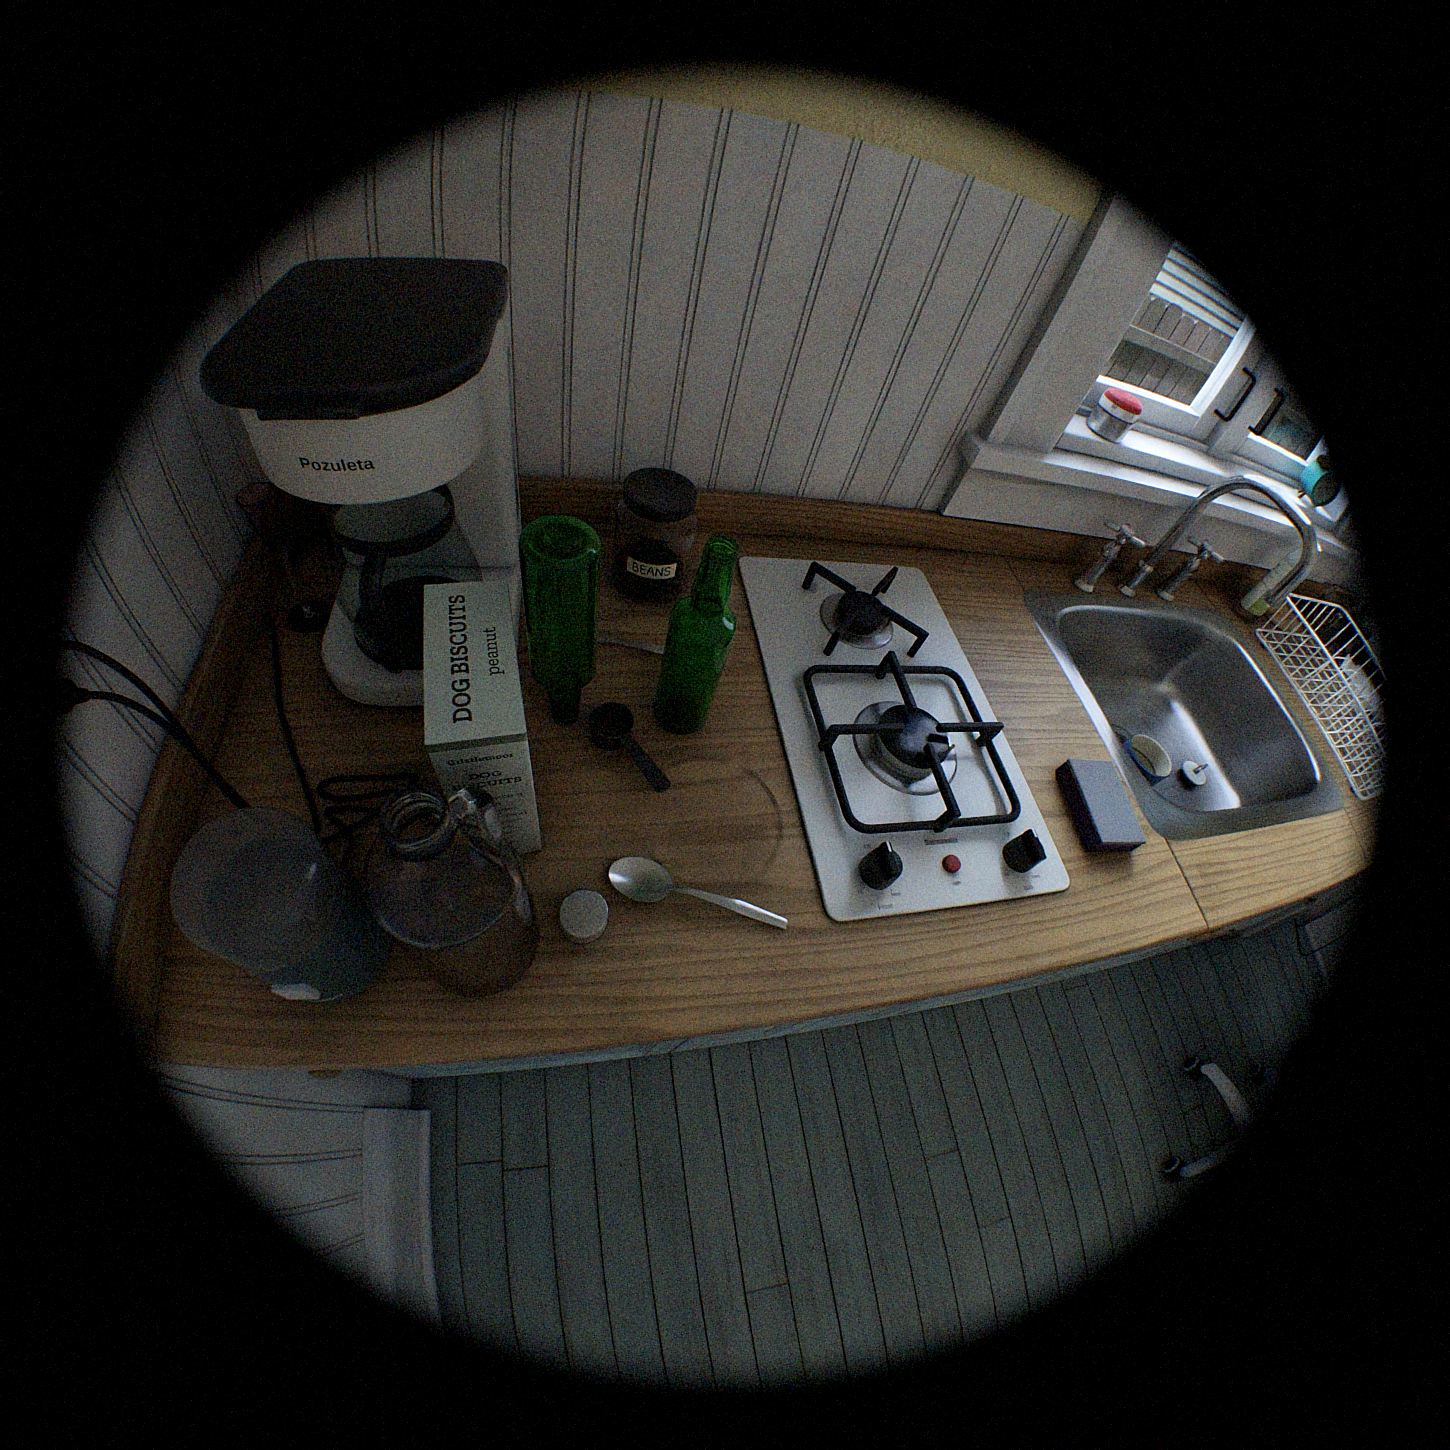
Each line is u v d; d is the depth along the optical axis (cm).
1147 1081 137.3
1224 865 66.0
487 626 39.9
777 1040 129.1
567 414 66.1
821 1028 120.3
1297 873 68.0
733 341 62.0
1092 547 94.9
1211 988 156.6
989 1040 137.5
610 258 53.0
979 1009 141.6
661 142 45.0
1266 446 91.8
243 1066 37.0
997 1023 140.3
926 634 71.0
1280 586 69.9
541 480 71.5
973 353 66.2
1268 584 96.7
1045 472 76.9
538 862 50.5
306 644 58.1
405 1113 96.5
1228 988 157.5
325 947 33.8
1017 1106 129.2
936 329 63.3
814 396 68.8
